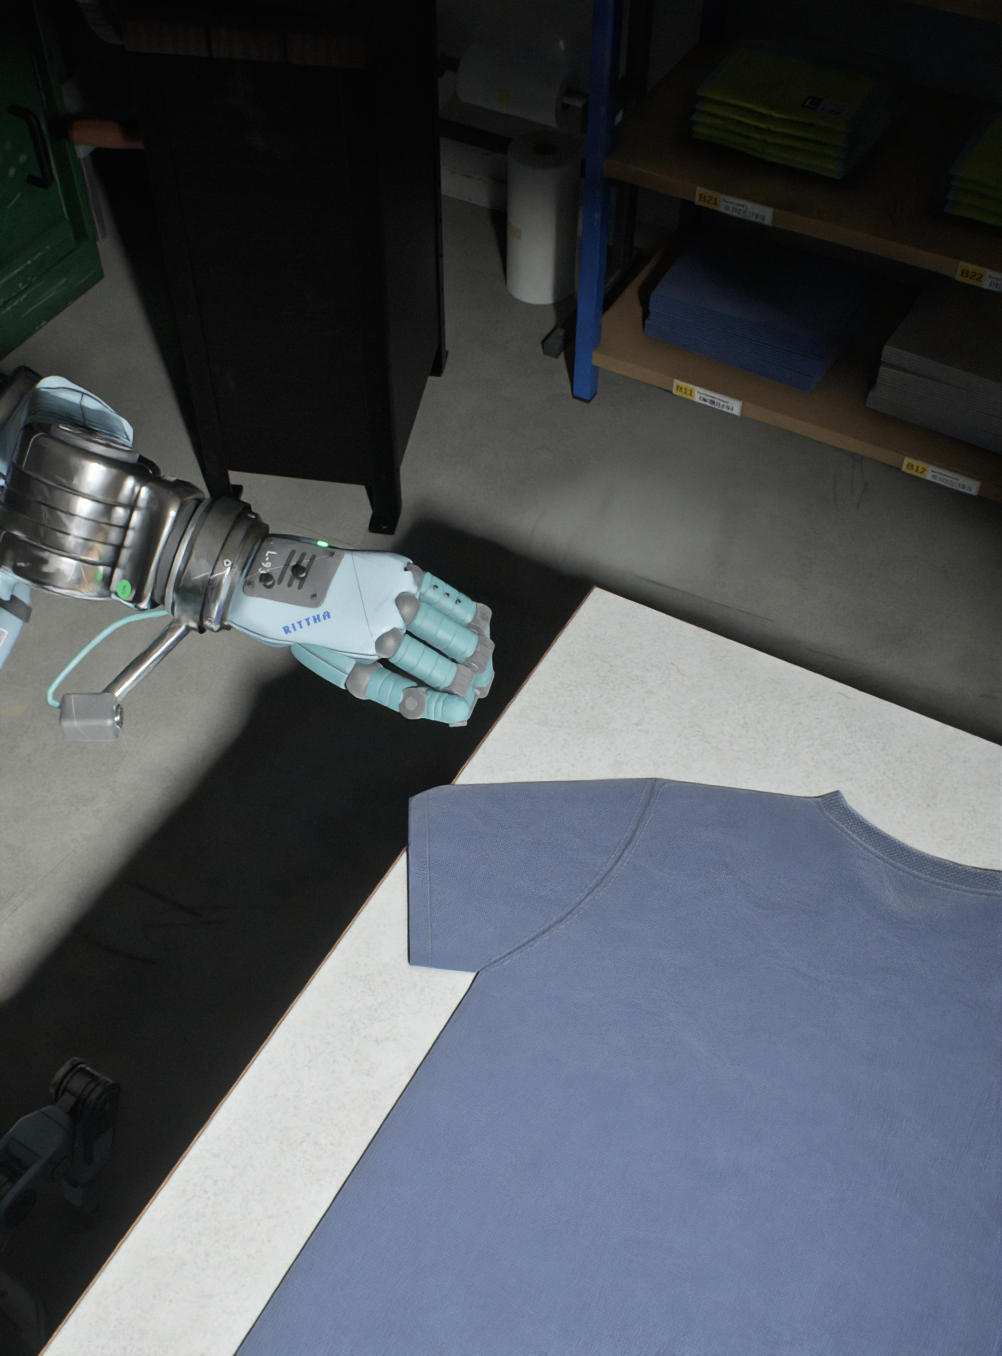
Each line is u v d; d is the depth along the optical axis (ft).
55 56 11.316
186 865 6.953
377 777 7.274
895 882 3.757
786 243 9.555
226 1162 3.312
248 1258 3.174
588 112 7.724
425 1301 3.096
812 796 3.945
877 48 8.405
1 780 7.291
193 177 6.968
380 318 7.375
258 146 6.783
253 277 7.339
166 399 9.198
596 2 7.279
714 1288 3.106
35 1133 5.232
